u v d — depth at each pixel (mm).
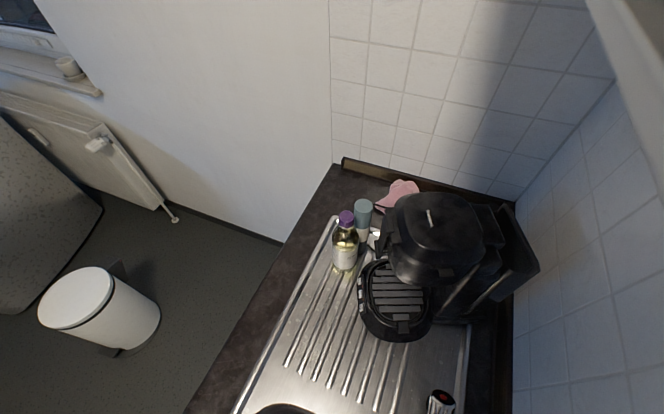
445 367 600
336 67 723
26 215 1454
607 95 539
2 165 1346
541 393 455
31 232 1481
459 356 611
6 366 1372
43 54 1443
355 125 838
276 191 1303
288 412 639
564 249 515
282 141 1029
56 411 1260
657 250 335
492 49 565
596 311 397
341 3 609
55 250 1606
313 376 592
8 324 1498
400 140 816
